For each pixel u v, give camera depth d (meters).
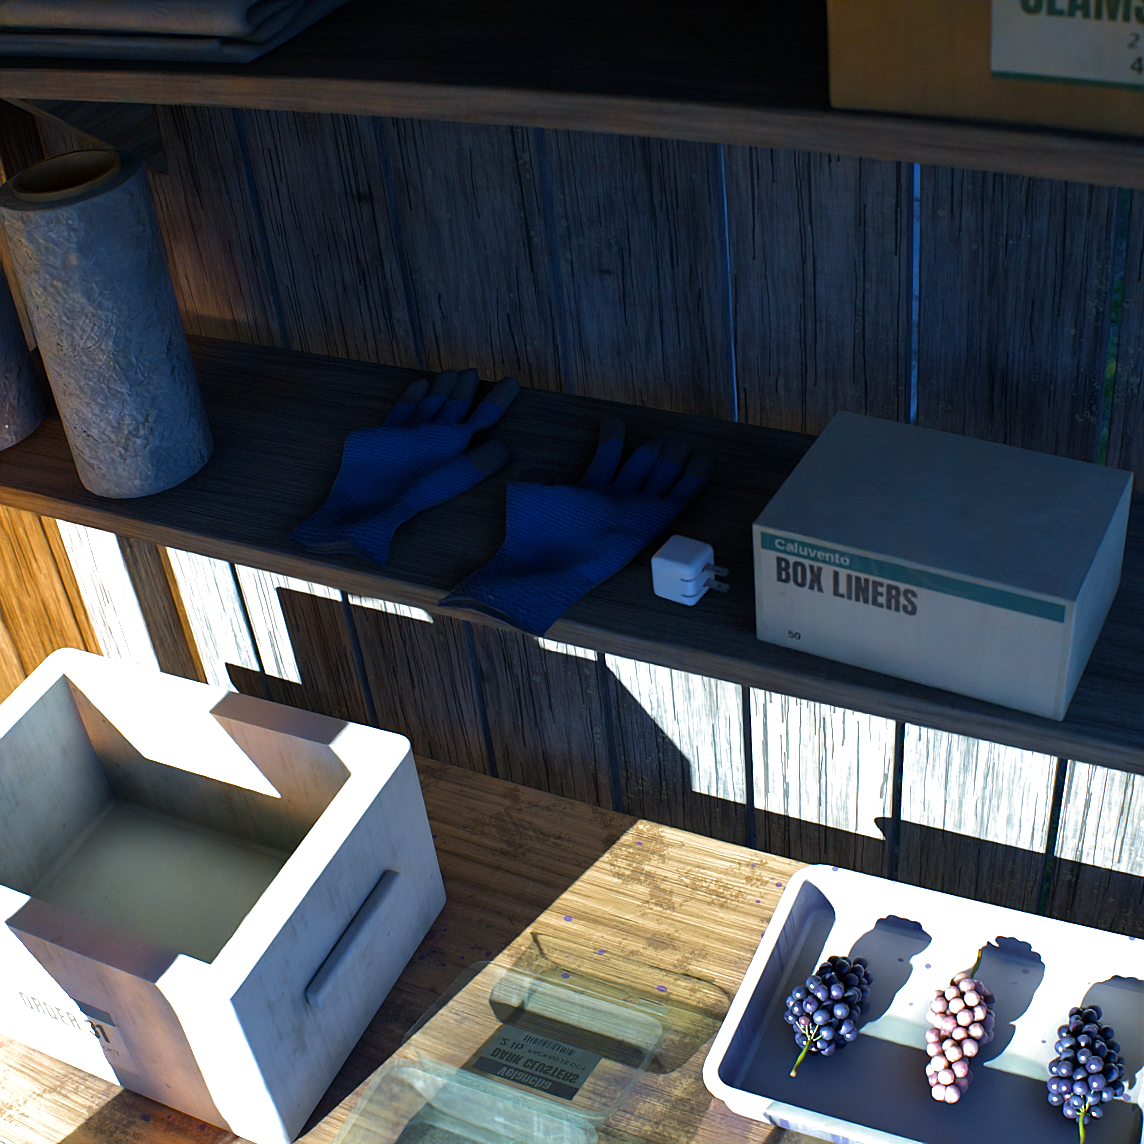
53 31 0.944
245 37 0.884
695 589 0.995
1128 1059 1.169
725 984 1.285
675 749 1.495
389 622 1.577
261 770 1.348
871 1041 1.216
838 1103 1.171
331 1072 1.227
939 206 1.056
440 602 1.025
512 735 1.592
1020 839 1.362
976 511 0.908
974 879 1.417
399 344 1.353
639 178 1.151
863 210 1.082
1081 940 1.231
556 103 0.788
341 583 1.086
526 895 1.389
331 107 0.852
